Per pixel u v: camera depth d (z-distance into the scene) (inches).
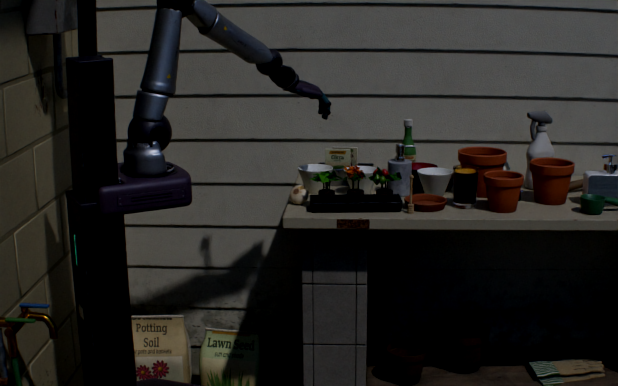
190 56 118.94
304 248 103.84
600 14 114.61
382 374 113.77
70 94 88.27
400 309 125.70
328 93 118.97
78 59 86.28
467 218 98.70
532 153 109.98
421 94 118.34
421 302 125.35
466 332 117.15
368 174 107.09
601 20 114.76
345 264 104.04
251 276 125.91
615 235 121.76
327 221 99.44
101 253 89.04
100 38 118.77
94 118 86.40
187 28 117.94
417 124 119.43
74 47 113.78
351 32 116.96
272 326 127.49
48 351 104.57
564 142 119.10
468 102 118.50
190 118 120.86
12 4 91.78
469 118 118.90
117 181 88.92
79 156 87.41
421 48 116.88
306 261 104.20
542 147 109.90
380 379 112.35
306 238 103.54
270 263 125.09
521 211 101.38
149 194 89.13
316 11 116.66
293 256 124.72
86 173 87.19
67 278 112.44
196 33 118.01
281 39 117.61
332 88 118.81
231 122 120.68
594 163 119.41
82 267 89.53
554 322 125.25
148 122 90.15
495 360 117.18
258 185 122.75
